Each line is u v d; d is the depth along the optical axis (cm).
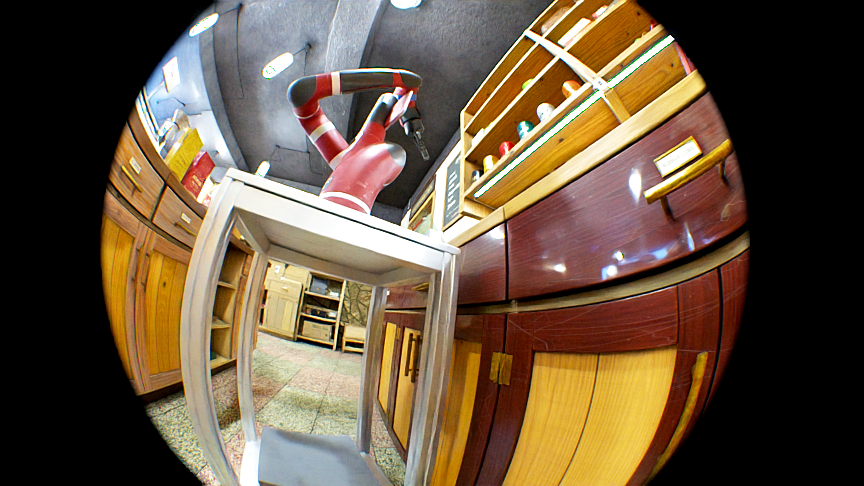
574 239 20.9
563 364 17.9
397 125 211.9
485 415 24.9
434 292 36.2
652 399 5.4
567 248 21.7
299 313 246.7
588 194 19.5
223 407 36.6
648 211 11.4
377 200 377.8
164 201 22.9
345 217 28.1
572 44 34.5
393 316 95.4
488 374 28.4
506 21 78.6
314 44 101.8
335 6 65.9
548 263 24.3
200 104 91.8
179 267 36.0
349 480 20.2
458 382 36.1
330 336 273.6
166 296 26.6
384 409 77.3
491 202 107.1
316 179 321.9
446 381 30.1
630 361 10.2
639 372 8.6
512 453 16.6
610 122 41.6
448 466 26.2
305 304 281.0
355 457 30.0
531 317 24.6
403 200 369.9
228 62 73.6
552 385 18.0
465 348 37.9
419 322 62.5
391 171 52.5
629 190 13.7
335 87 46.8
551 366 19.4
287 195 23.4
